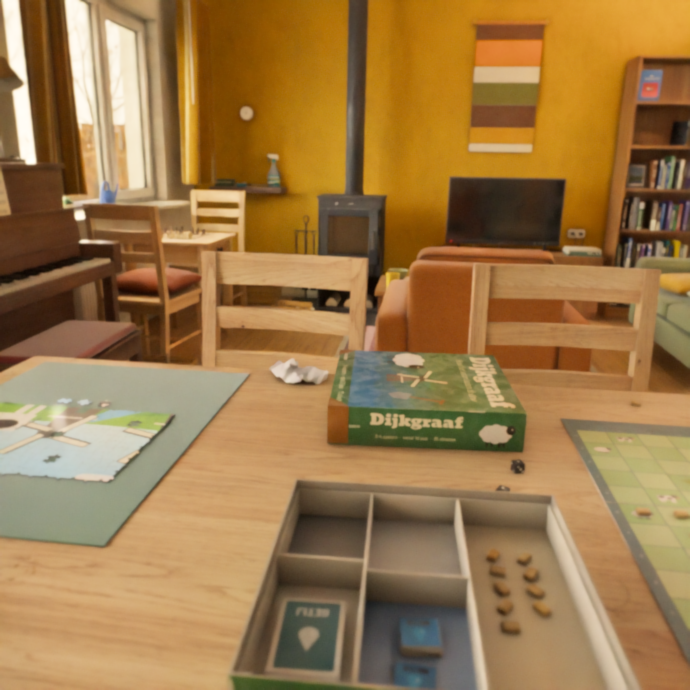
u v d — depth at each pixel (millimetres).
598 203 5113
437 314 2413
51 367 1279
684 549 707
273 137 5305
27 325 2755
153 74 4710
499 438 938
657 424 1051
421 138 5154
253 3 5041
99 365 1297
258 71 5177
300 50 5091
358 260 1466
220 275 1545
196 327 4554
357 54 4708
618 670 465
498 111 5003
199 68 4730
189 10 4544
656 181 4787
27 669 527
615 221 4898
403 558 645
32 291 2336
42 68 2869
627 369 3786
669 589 639
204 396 1138
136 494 801
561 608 576
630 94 4697
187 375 1247
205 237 3940
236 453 924
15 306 2242
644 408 1127
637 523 757
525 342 1454
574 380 1458
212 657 544
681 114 4833
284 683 439
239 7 5063
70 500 784
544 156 5069
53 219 2733
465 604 573
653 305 1397
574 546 599
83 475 842
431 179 5231
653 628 588
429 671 495
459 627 550
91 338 2385
